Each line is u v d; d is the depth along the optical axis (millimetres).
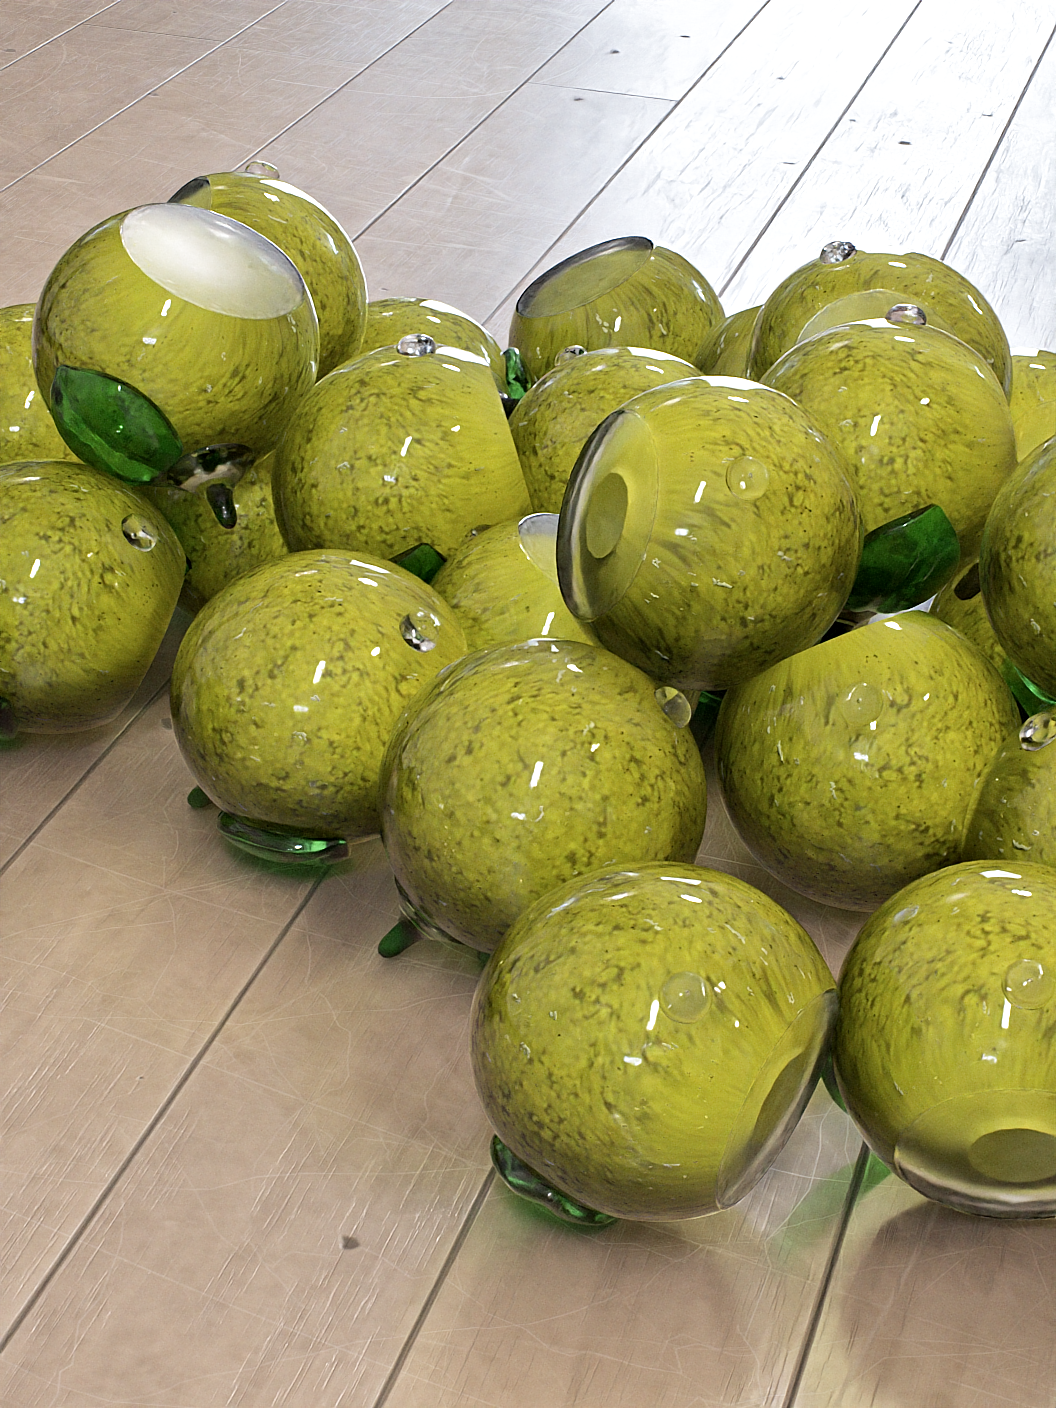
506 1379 640
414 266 1281
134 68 1529
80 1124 713
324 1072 739
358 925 801
